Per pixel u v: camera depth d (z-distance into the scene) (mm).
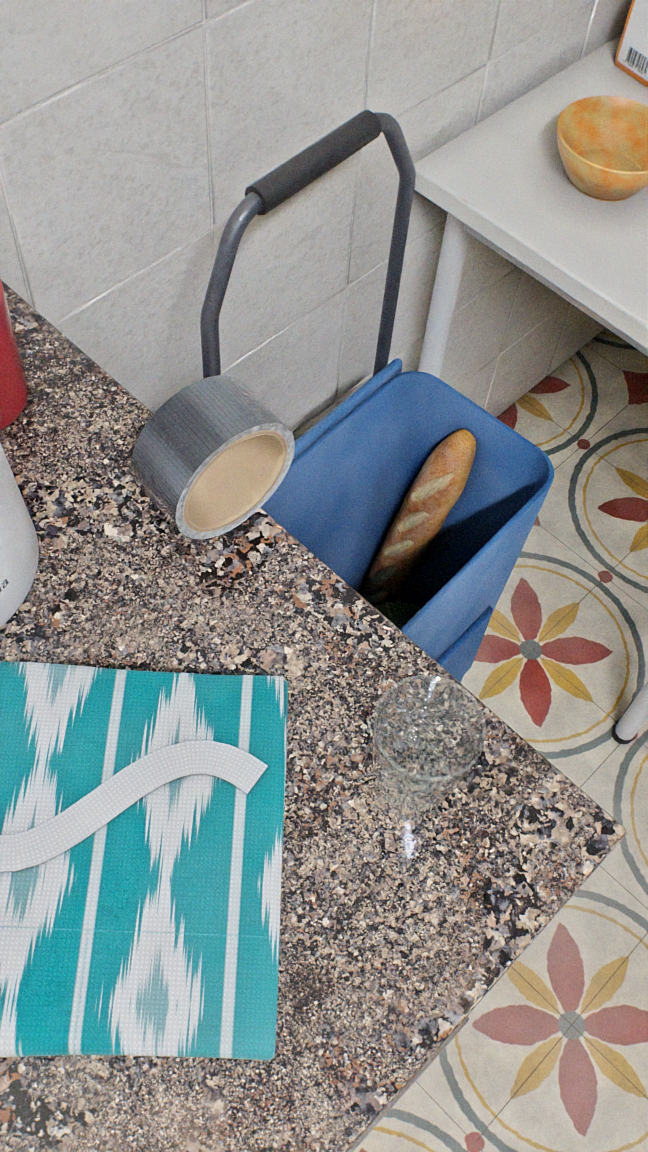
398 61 1053
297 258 1150
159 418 650
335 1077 543
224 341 1150
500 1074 1384
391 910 589
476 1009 1426
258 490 713
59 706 621
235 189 998
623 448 1945
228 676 639
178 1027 533
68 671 634
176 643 669
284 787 611
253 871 577
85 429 753
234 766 606
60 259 891
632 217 1144
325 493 1247
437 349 1397
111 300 972
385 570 1457
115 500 723
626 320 1076
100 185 870
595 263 1103
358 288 1287
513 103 1238
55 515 714
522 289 1662
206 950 553
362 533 1426
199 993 542
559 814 623
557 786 632
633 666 1710
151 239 958
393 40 1026
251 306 1144
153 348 1065
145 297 1005
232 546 708
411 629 1050
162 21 806
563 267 1098
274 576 698
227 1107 533
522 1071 1388
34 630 668
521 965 1458
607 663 1711
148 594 686
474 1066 1388
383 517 1436
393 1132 1343
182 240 991
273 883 574
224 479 722
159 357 1082
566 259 1104
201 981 545
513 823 618
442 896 594
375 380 1190
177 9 809
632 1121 1362
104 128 834
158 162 902
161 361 1089
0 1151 518
